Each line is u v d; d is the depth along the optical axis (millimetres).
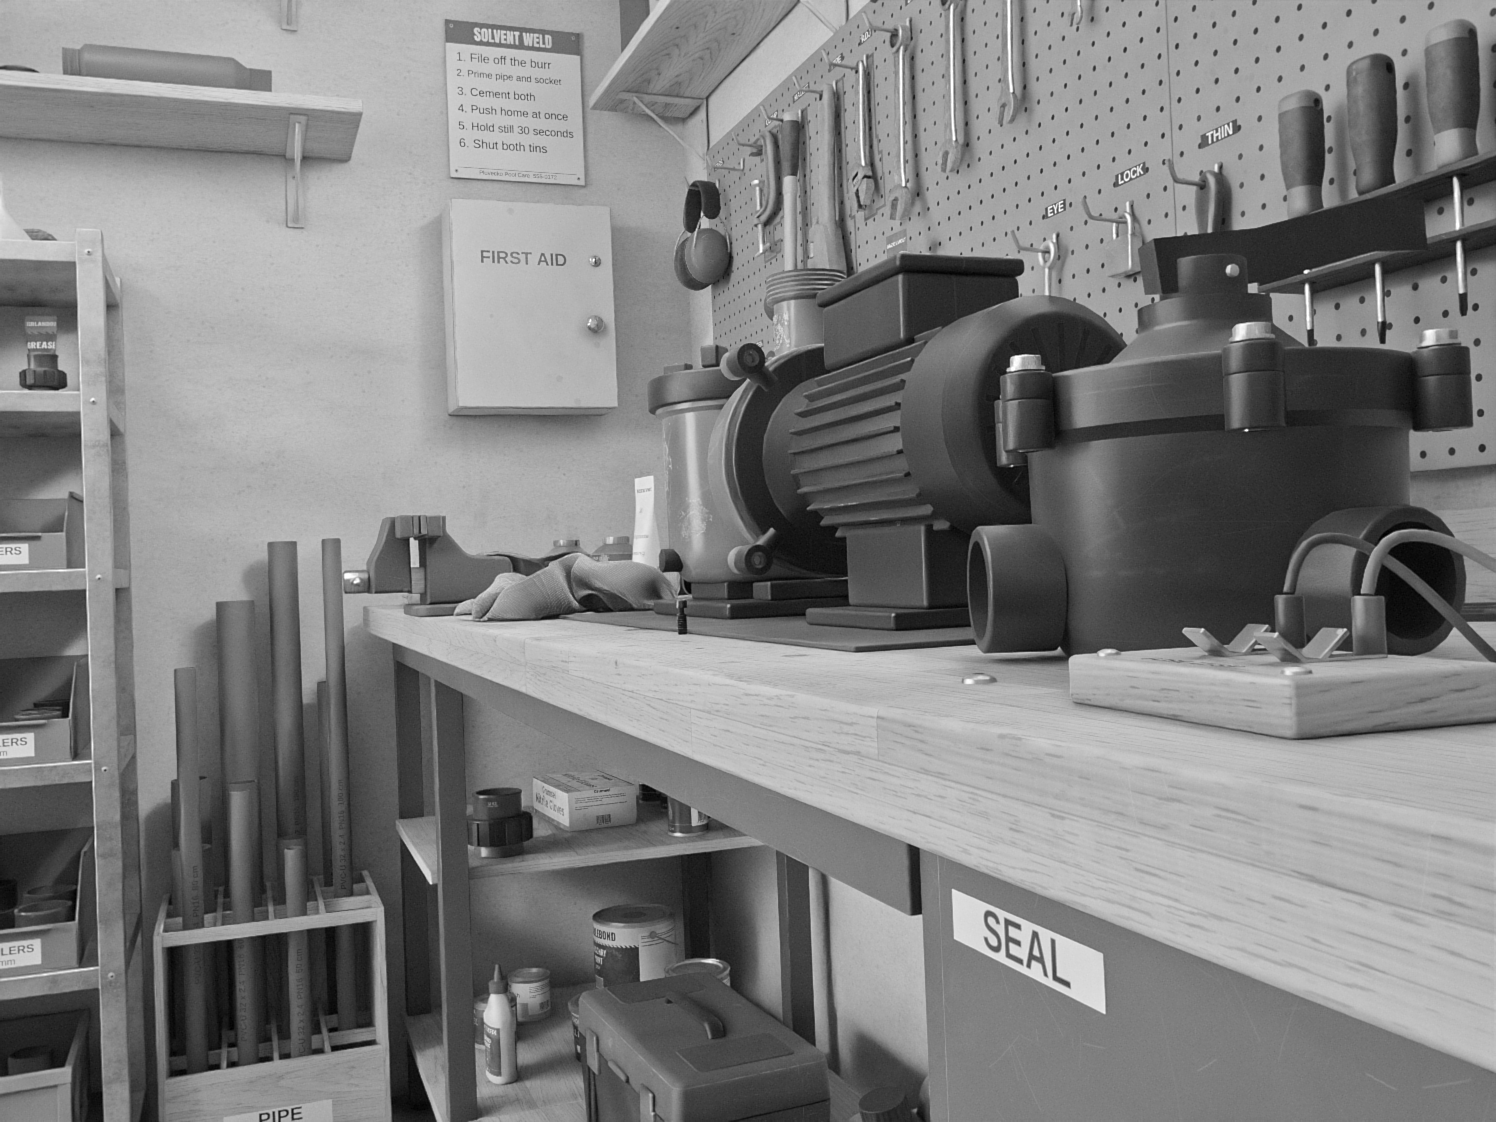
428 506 2481
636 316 2633
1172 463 554
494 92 2538
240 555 2365
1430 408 556
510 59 2550
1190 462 550
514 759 2525
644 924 2321
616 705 778
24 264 1950
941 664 621
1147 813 321
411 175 2487
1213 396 541
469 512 2508
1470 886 237
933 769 421
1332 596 520
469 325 2393
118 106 2120
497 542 2525
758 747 564
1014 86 1503
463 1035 1898
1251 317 599
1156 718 396
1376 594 554
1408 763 300
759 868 2407
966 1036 476
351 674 2425
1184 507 552
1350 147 1057
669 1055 1633
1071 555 592
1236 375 522
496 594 1391
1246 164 1165
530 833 2037
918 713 435
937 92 1666
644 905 2453
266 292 2392
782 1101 1592
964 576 869
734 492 1055
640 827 2200
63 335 2275
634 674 740
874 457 861
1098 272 1369
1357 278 1041
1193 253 618
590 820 2197
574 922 2556
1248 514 544
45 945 1919
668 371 1292
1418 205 668
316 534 2411
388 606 2285
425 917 2372
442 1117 1913
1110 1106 397
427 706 2471
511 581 1402
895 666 620
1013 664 606
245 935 2065
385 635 2024
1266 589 543
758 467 1051
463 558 1668
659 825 2210
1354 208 653
